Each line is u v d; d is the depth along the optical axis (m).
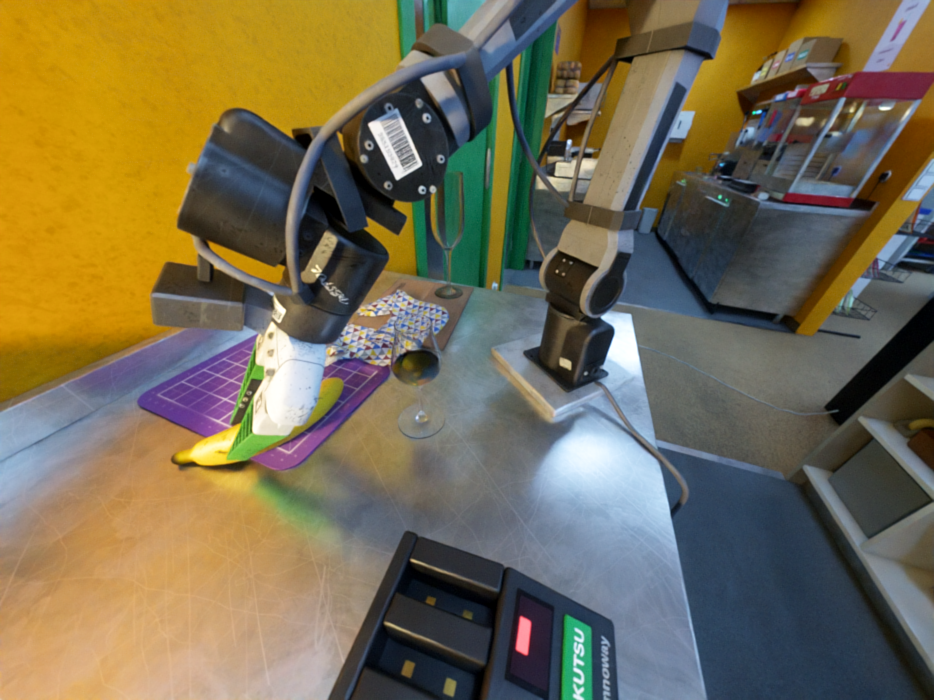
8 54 0.255
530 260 3.341
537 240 0.422
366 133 0.167
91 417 0.329
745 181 2.717
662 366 1.996
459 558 0.195
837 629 0.928
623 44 0.270
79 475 0.276
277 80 0.465
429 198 1.022
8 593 0.207
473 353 0.461
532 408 0.373
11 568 0.218
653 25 0.252
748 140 2.796
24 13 0.258
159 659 0.185
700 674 0.192
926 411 1.031
